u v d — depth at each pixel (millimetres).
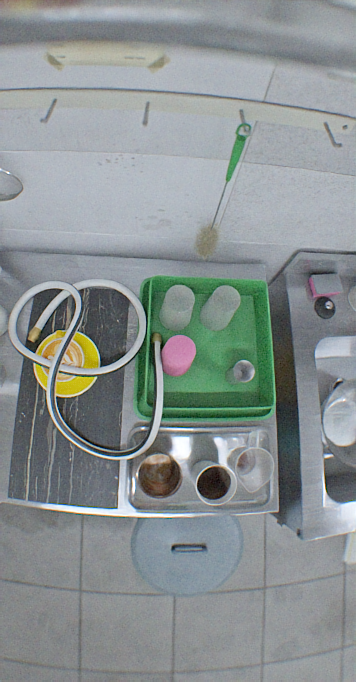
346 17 162
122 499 593
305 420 722
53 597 989
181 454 644
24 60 384
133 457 630
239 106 445
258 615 1005
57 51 372
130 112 472
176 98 436
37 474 595
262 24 141
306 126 469
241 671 868
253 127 493
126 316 777
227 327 781
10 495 567
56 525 1147
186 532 778
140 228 765
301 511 626
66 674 815
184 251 862
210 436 665
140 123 491
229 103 441
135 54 381
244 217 716
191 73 411
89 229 772
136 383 692
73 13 136
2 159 555
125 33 147
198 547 758
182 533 776
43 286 773
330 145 513
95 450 618
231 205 678
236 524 808
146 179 610
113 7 138
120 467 624
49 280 804
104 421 663
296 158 546
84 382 684
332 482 817
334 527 602
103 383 701
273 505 603
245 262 913
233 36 147
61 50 371
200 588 707
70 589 1018
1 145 523
